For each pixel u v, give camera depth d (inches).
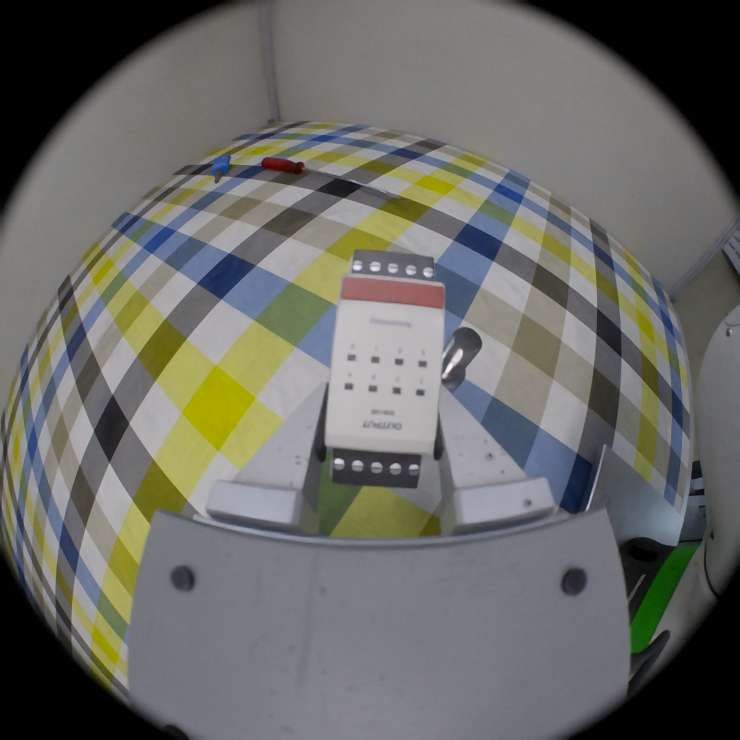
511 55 5.72
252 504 2.35
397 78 12.37
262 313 9.03
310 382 8.14
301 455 3.00
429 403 3.25
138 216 12.81
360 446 3.24
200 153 16.92
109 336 8.51
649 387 8.83
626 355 9.41
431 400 3.25
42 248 6.32
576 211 14.92
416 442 3.25
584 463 7.42
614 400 8.42
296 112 19.35
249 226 11.05
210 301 9.21
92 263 10.96
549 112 9.11
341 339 3.27
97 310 9.13
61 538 4.24
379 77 12.75
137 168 11.66
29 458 5.13
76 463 6.08
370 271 3.74
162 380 7.88
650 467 7.24
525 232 12.04
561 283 10.67
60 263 9.38
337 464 3.62
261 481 2.68
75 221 8.74
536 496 2.23
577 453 7.56
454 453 2.92
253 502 2.37
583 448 7.63
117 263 10.57
